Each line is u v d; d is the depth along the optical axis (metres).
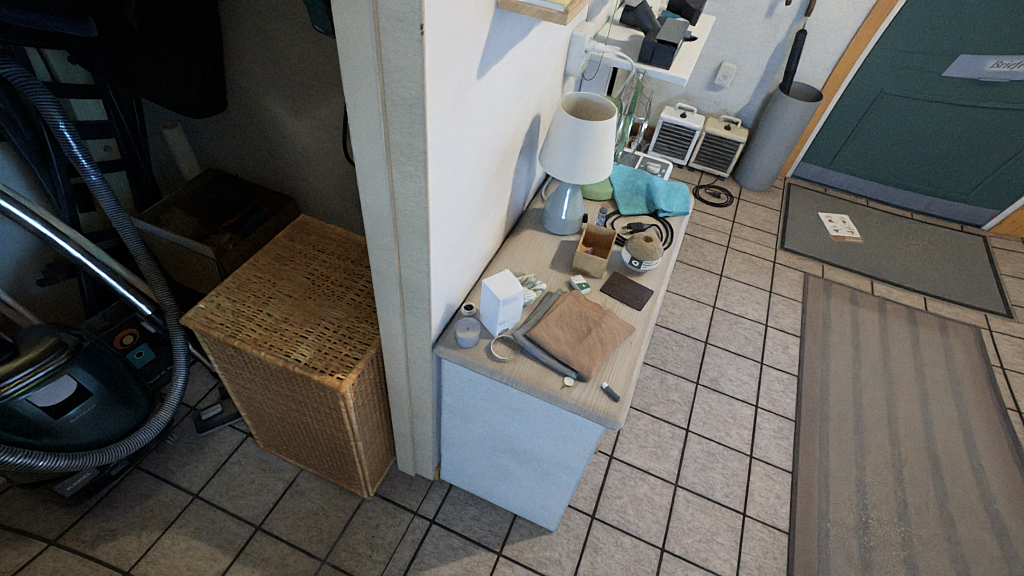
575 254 1.167
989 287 2.354
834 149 2.630
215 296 1.156
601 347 1.037
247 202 1.663
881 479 1.691
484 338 1.049
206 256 1.381
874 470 1.705
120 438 1.334
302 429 1.312
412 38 0.596
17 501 1.422
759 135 2.523
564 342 1.031
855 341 2.069
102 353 1.259
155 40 1.173
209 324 1.105
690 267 2.264
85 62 1.277
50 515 1.402
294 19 1.165
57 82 1.313
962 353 2.083
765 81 2.538
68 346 1.210
